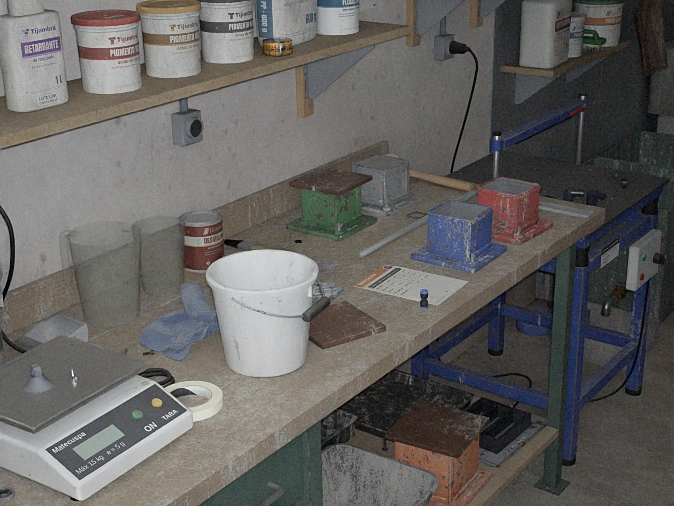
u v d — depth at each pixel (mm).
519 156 3632
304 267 2037
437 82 3407
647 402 3579
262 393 1923
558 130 4215
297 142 2880
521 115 3926
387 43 3133
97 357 1823
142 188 2446
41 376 1719
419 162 3417
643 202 3272
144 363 1799
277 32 2434
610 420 3474
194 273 2452
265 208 2761
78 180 2289
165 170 2495
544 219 2751
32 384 1714
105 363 1802
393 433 2701
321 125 2952
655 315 3998
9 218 2163
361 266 2475
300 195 2871
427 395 3227
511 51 3761
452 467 2648
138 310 2267
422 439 2673
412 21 3173
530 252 2539
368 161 2871
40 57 1923
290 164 2875
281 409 1869
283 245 2609
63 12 2169
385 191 2806
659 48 4590
